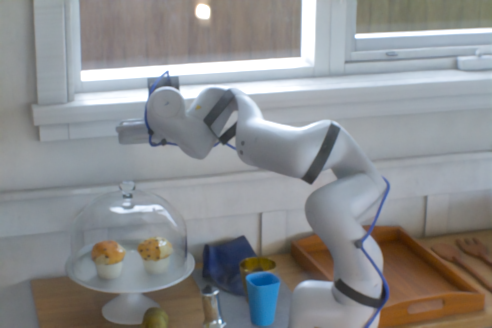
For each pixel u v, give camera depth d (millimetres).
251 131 1880
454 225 2733
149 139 2088
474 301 2283
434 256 2484
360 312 1795
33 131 2358
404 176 2636
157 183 2448
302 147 1802
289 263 2543
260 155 1857
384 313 2213
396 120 2595
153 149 2448
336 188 1779
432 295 2246
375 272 1776
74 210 2429
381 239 2647
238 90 1982
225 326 2220
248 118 1913
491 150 2680
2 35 2274
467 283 2343
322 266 2507
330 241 1754
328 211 1741
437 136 2640
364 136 2584
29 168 2381
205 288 2199
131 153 2436
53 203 2410
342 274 1782
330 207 1742
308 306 1814
